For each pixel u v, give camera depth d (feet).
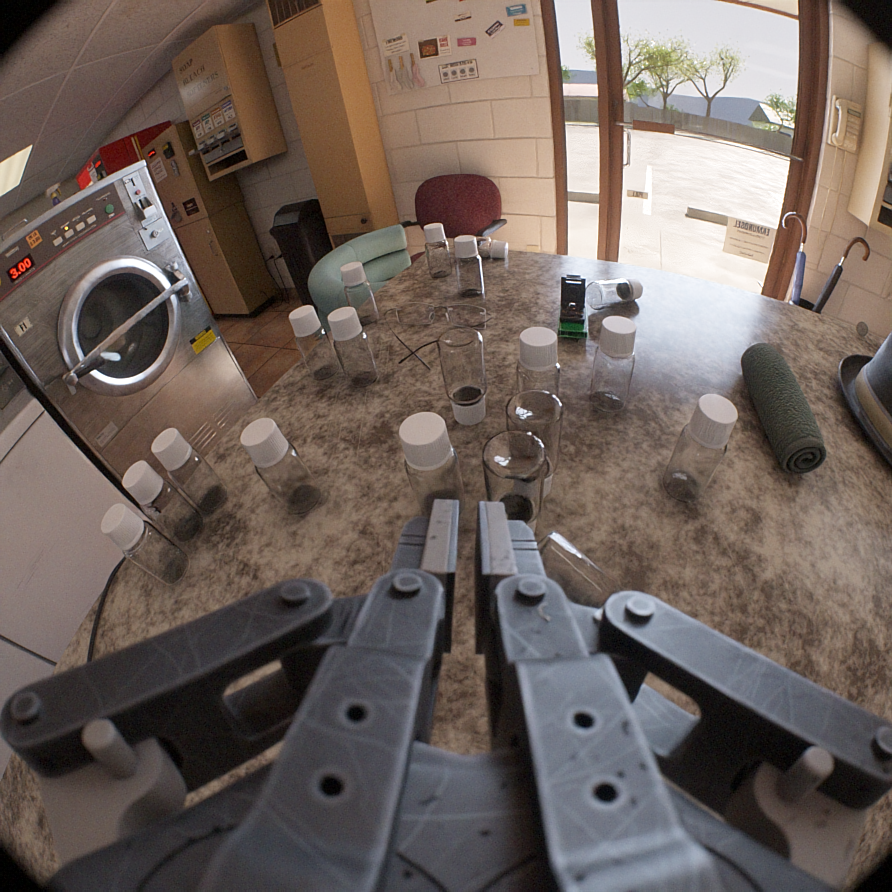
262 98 5.054
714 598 0.715
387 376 1.409
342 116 4.643
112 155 5.212
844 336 1.264
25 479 2.257
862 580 0.612
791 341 1.271
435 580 0.219
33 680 2.194
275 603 0.187
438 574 0.235
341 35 3.676
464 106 4.589
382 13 3.525
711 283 1.651
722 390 1.132
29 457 2.277
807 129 2.650
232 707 0.175
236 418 4.889
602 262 1.883
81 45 1.901
